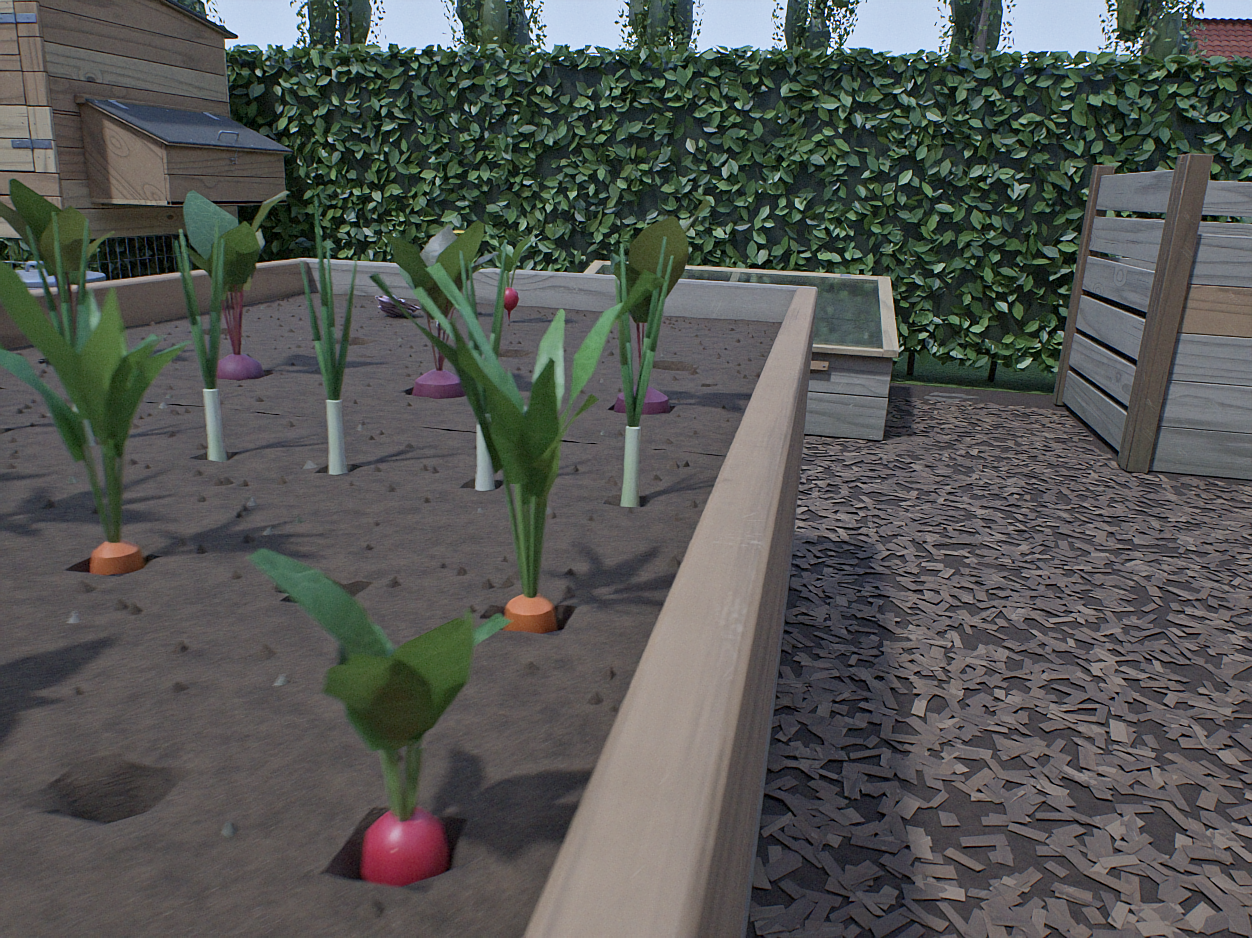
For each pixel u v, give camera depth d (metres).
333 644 0.442
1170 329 2.490
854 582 1.803
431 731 0.374
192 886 0.287
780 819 1.101
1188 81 3.272
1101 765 1.231
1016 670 1.485
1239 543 2.094
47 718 0.372
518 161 3.841
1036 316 3.605
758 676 0.452
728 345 1.358
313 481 0.680
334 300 1.687
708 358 1.239
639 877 0.212
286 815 0.322
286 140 4.017
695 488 0.700
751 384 1.090
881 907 0.972
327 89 3.948
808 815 1.111
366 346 1.236
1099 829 1.110
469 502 0.646
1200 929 0.952
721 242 3.758
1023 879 1.016
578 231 3.893
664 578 0.534
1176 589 1.817
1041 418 3.244
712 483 0.713
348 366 1.094
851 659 1.492
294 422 0.842
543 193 3.876
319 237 0.640
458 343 0.390
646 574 0.539
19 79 2.989
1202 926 0.956
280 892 0.288
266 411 0.874
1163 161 3.361
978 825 1.109
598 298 1.679
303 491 0.657
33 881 0.285
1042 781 1.192
